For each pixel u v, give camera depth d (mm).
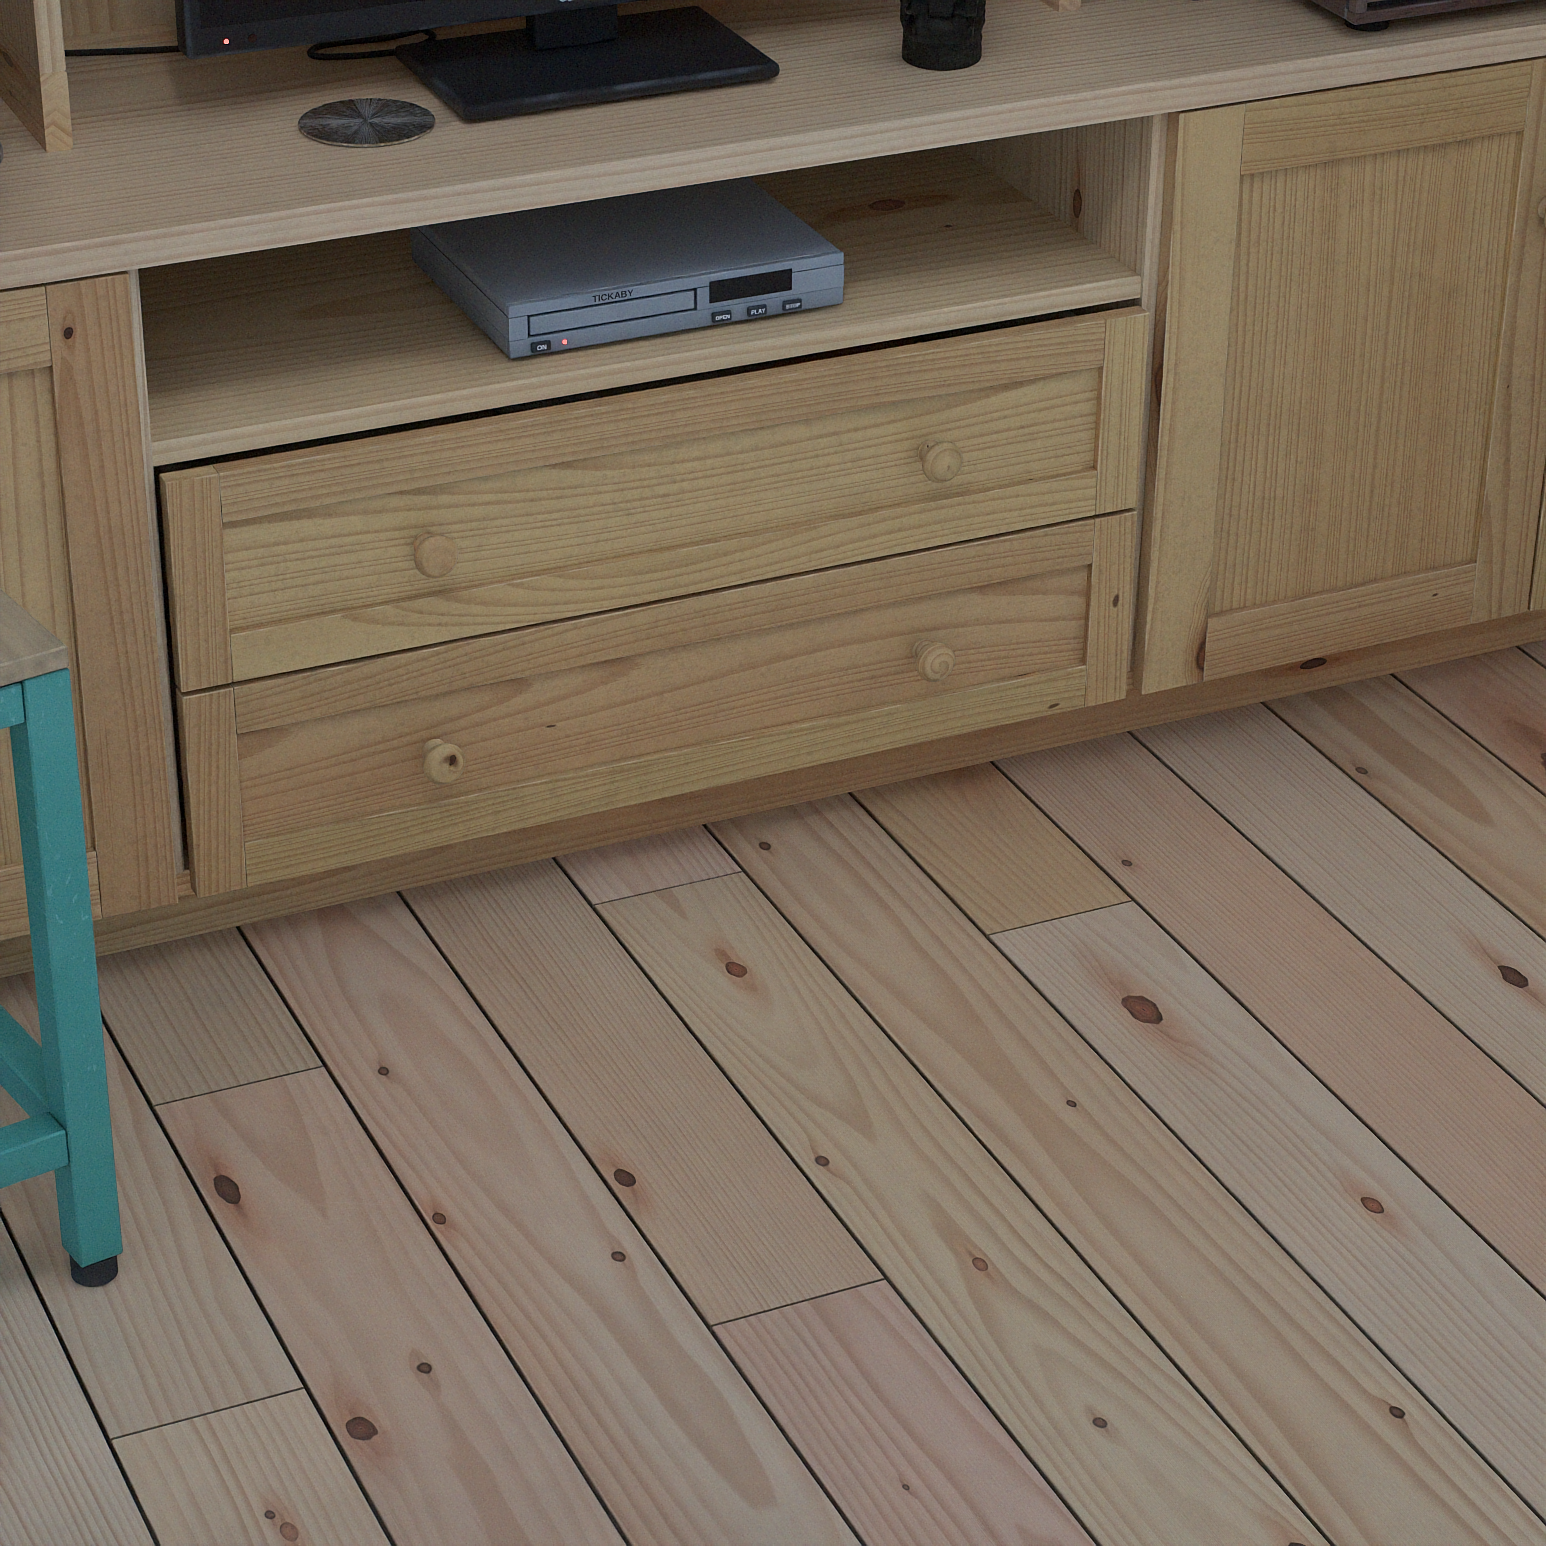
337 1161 2755
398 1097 2827
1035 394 3053
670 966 2990
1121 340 3055
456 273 2966
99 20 3028
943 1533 2408
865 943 3023
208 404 2824
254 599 2838
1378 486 3247
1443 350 3210
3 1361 2550
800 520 3013
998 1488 2446
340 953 3002
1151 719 3339
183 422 2795
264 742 2898
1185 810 3213
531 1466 2461
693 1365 2553
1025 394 3049
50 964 2487
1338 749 3308
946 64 2970
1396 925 3054
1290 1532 2412
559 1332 2583
